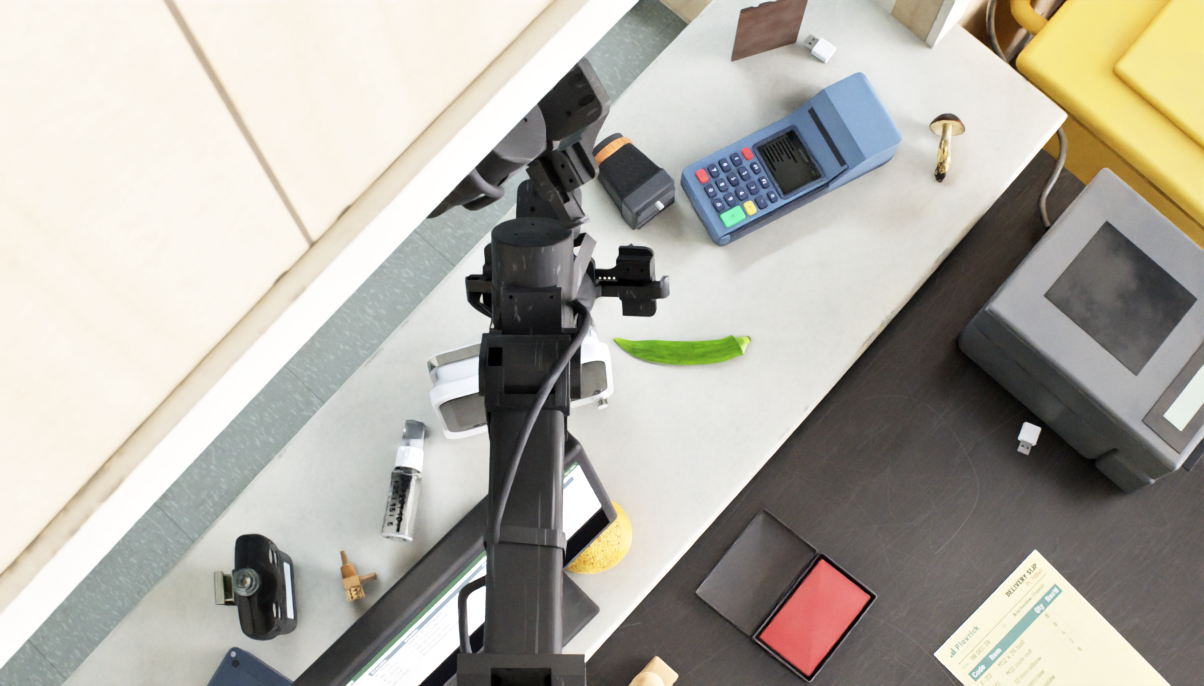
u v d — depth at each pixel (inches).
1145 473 61.38
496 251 49.19
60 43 15.50
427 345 63.45
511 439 46.46
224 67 18.77
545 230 49.67
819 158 63.86
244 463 102.06
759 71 65.97
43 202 17.47
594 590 61.30
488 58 25.92
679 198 64.76
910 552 64.70
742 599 64.20
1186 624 63.95
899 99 65.69
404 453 61.54
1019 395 65.16
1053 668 63.54
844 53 66.15
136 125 18.01
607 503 55.46
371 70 22.42
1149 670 63.48
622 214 64.05
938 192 64.80
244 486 101.73
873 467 65.49
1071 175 68.26
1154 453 59.16
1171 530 64.82
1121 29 70.97
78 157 17.42
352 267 26.38
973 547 64.73
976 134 65.35
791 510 65.11
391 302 104.39
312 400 102.97
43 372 20.57
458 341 63.48
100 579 100.39
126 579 100.39
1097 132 70.43
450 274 64.15
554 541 44.85
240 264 23.60
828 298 63.82
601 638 60.92
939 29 64.44
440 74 24.70
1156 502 65.09
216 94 19.10
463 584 50.42
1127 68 70.05
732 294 63.87
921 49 66.19
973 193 64.79
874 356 66.52
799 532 64.91
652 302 54.49
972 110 65.58
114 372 22.54
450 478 62.27
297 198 23.59
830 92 63.33
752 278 64.01
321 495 62.13
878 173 64.98
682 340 63.46
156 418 24.87
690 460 62.41
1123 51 70.73
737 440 62.57
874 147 62.81
